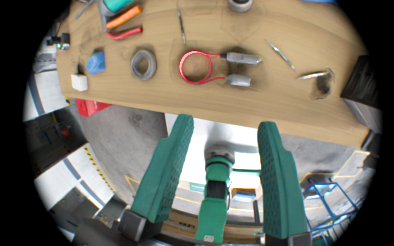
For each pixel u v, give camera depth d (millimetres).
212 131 512
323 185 1162
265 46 185
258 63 205
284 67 193
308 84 192
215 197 327
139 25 207
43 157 1793
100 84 309
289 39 164
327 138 227
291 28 152
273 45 176
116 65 267
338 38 119
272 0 134
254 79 221
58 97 1331
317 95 194
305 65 177
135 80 277
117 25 194
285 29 157
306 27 139
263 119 254
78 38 240
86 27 217
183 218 785
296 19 138
